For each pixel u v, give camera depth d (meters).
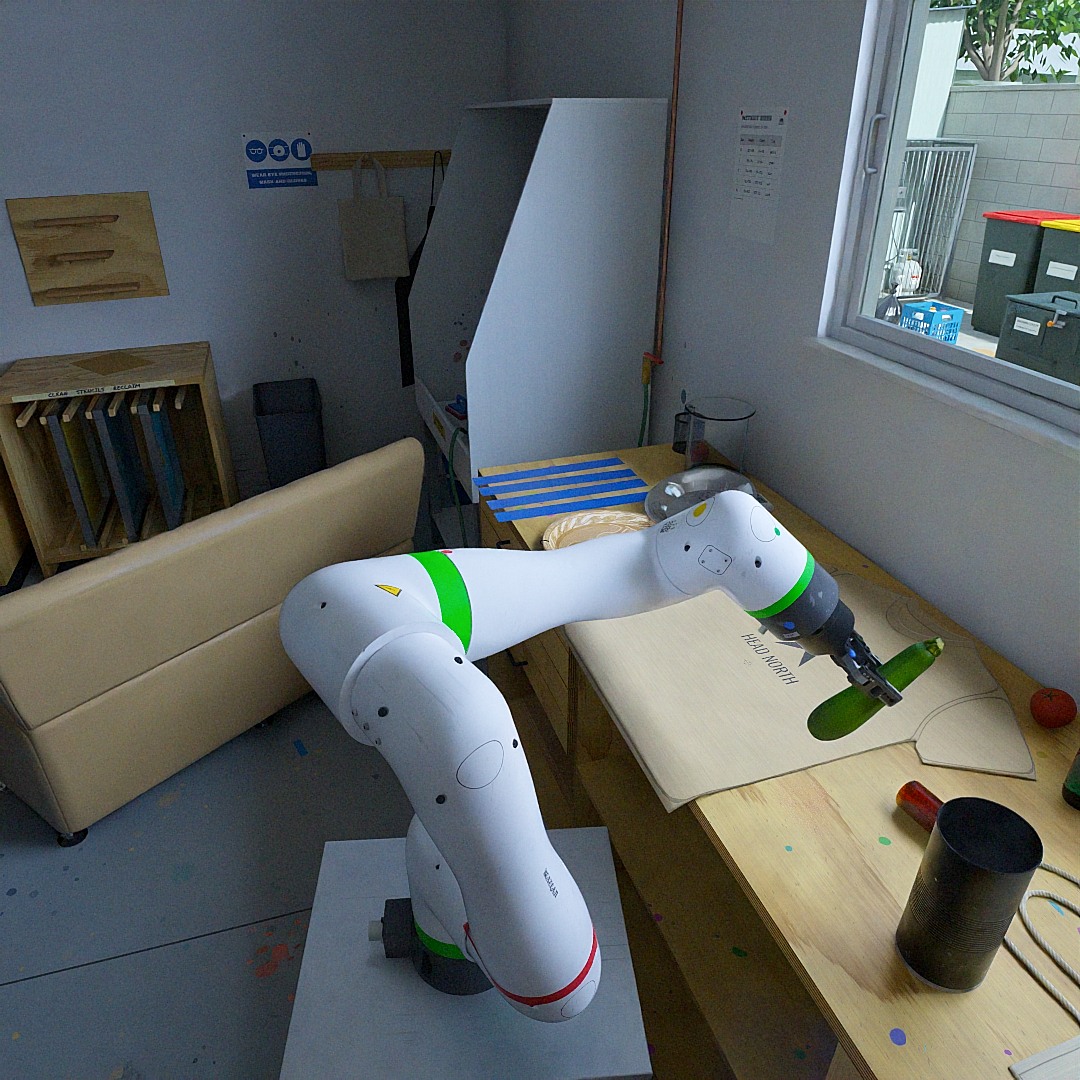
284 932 1.904
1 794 2.297
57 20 2.958
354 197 3.546
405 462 2.508
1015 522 1.333
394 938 1.035
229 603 2.198
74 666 1.889
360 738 0.673
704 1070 1.528
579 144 2.131
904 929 0.874
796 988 1.268
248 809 2.250
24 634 1.743
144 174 3.288
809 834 1.043
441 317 3.218
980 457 1.383
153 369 3.240
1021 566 1.335
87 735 1.990
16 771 2.046
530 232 2.201
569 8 2.760
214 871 2.061
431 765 0.579
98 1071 1.610
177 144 3.275
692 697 1.286
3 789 2.309
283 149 3.405
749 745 1.187
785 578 0.889
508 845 0.659
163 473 3.333
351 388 3.986
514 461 2.518
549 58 3.016
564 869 0.781
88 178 3.231
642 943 1.775
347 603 0.687
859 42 1.490
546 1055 0.957
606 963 1.063
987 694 1.283
